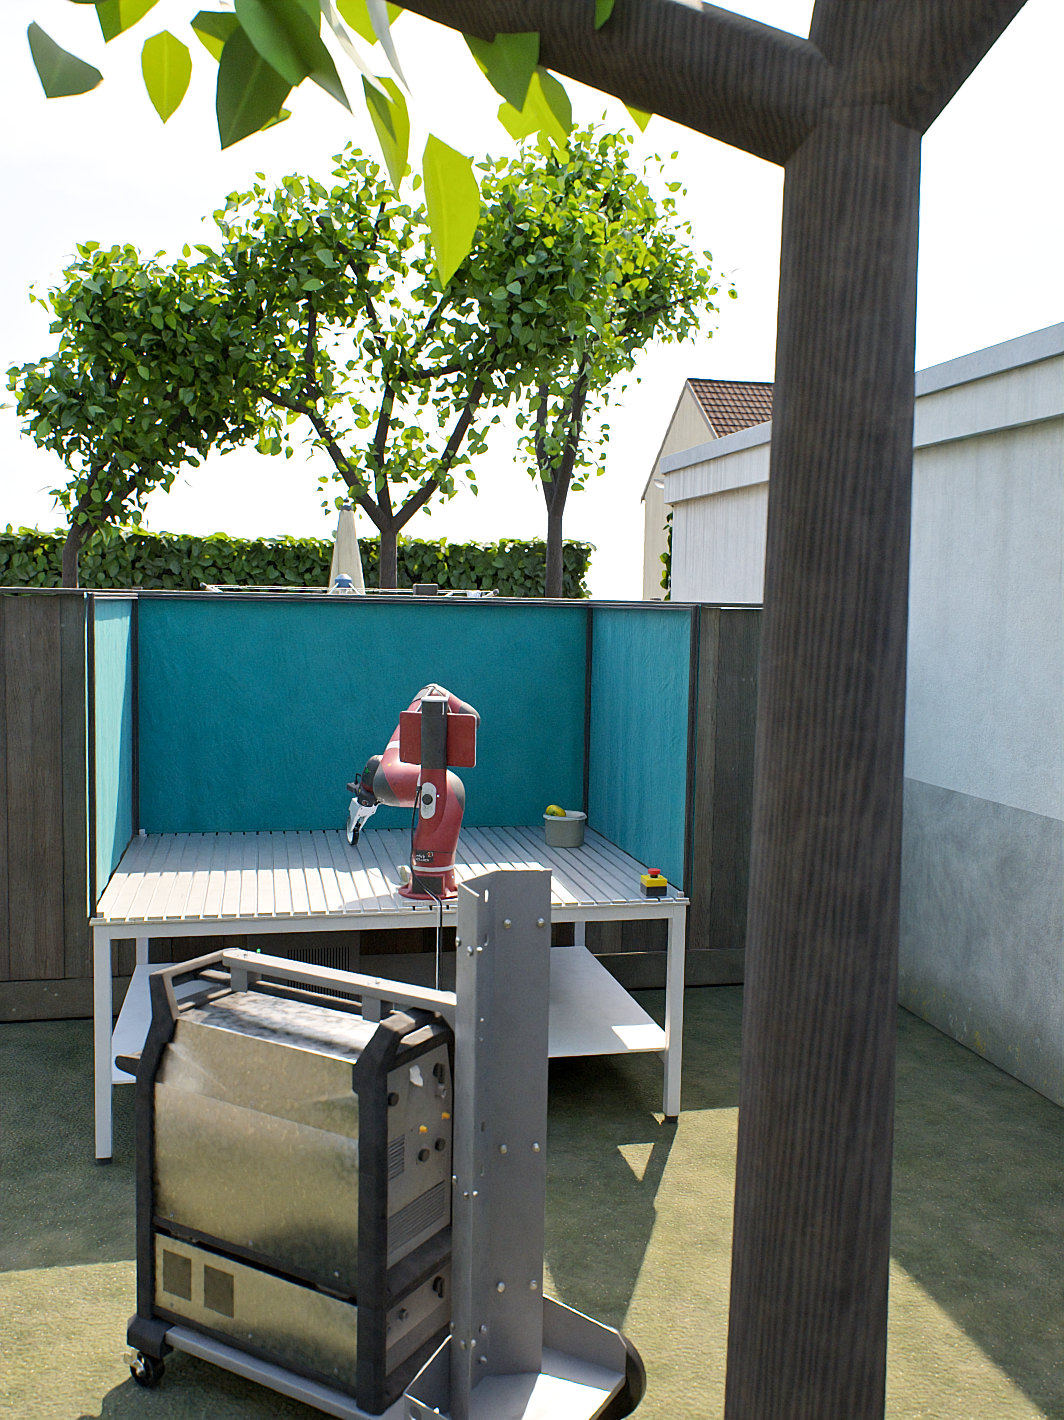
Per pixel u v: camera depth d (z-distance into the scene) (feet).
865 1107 5.819
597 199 44.592
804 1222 5.837
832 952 5.731
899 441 5.662
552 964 16.186
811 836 5.720
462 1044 7.449
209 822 16.047
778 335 5.810
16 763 15.647
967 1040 15.623
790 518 5.735
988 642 15.188
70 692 15.719
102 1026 11.838
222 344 47.500
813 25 5.699
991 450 15.132
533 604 16.669
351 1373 7.777
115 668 13.888
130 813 15.488
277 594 16.101
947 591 16.088
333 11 6.179
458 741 12.613
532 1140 8.060
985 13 5.301
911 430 5.712
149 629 15.691
